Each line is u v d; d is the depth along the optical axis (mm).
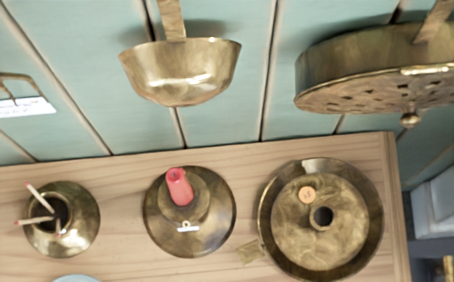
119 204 1435
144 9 823
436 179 2016
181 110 1198
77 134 1282
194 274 1422
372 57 873
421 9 880
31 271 1425
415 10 881
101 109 1153
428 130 1496
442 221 2018
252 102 1191
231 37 911
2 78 846
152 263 1425
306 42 951
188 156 1443
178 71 838
